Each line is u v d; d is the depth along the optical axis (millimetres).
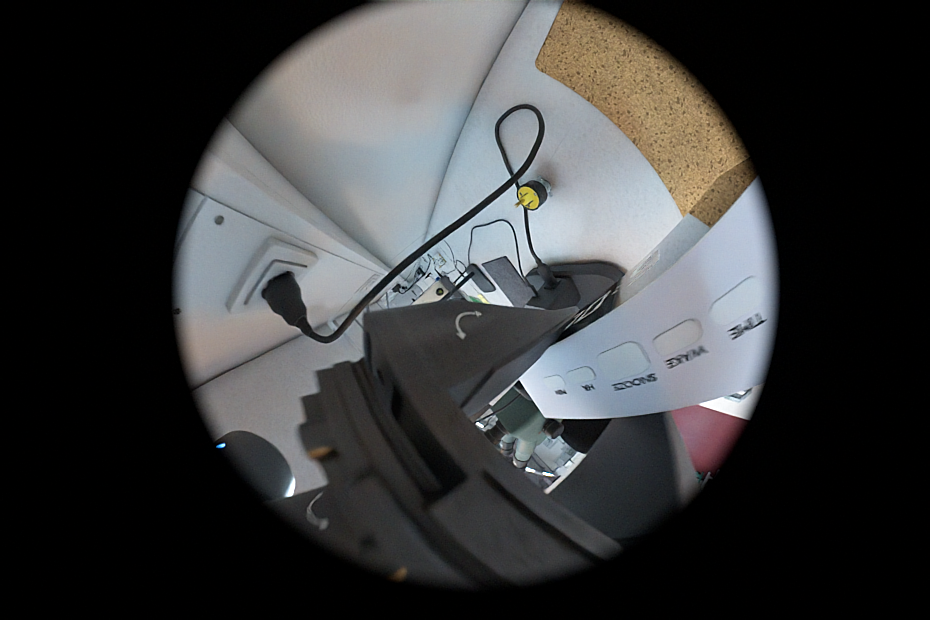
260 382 178
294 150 73
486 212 387
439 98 140
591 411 54
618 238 184
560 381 66
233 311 53
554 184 209
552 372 70
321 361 466
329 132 89
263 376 196
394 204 352
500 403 303
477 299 1036
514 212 319
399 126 151
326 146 100
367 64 50
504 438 314
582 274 249
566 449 5755
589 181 164
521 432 228
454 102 161
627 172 118
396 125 146
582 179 170
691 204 75
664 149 68
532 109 131
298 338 420
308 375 358
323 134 86
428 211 593
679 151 57
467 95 157
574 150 148
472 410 50
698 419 570
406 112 135
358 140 127
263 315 182
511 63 95
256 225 51
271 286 83
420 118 159
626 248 181
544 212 263
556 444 6448
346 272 263
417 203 451
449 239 701
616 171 128
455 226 137
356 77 56
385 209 340
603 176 145
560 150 161
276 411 173
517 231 354
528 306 296
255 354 201
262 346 222
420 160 263
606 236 199
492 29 54
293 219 81
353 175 173
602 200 168
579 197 193
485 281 693
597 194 168
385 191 276
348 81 55
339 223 239
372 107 98
